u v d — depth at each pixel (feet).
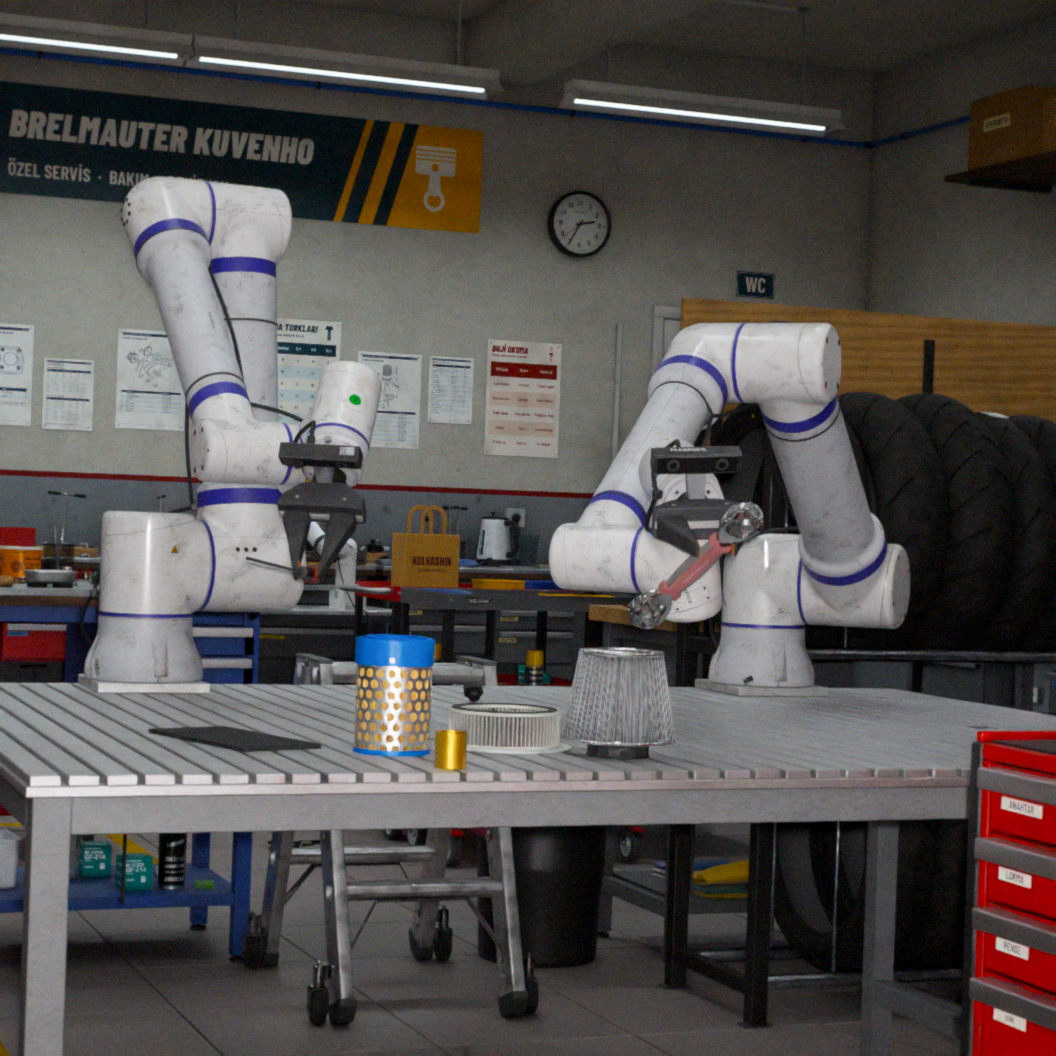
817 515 12.771
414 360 32.408
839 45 33.143
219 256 12.698
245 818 8.665
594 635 24.969
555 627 31.315
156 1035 15.199
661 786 9.269
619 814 9.238
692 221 34.043
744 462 17.738
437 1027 15.729
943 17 31.092
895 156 34.485
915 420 16.610
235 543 12.425
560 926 17.935
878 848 14.326
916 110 33.954
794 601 13.489
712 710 12.337
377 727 9.477
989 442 16.634
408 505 32.426
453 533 32.692
